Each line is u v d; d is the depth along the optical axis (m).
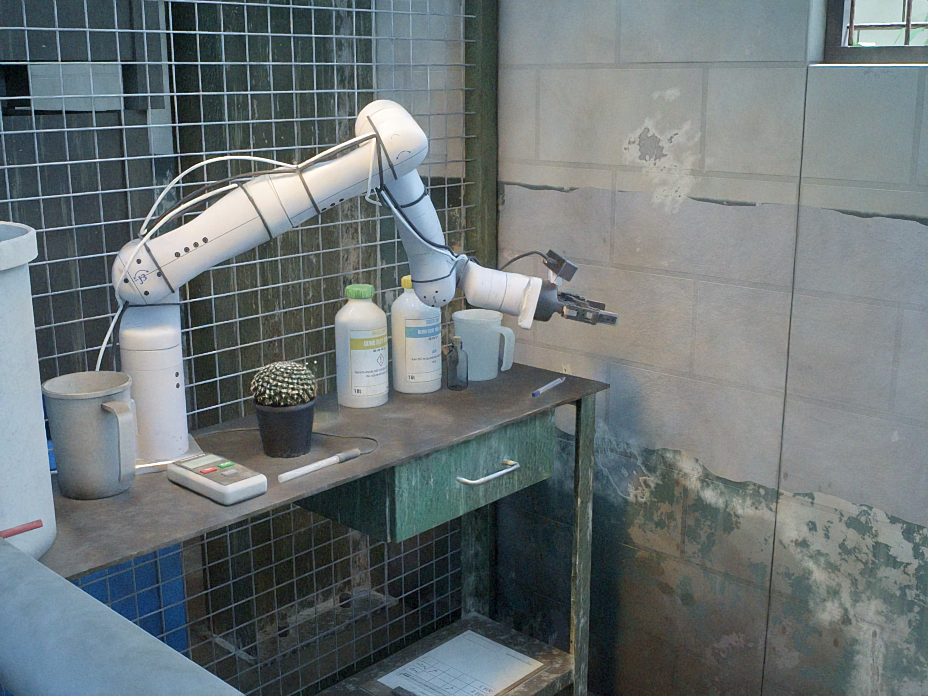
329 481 1.563
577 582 2.124
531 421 1.927
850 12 1.830
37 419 1.284
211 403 2.491
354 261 2.717
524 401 1.948
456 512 1.812
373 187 1.606
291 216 1.568
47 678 0.215
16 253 1.200
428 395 1.987
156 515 1.442
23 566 0.249
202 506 1.472
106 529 1.396
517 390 2.017
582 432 2.050
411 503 1.725
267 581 2.690
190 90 2.320
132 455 1.463
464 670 2.160
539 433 1.951
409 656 2.221
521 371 2.147
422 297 1.823
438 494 1.770
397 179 1.619
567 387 2.035
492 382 2.071
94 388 1.562
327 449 1.699
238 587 2.560
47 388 1.502
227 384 2.430
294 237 2.575
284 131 2.501
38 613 0.229
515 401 1.948
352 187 1.583
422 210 1.715
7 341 1.210
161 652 0.213
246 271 2.487
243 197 1.552
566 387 2.035
